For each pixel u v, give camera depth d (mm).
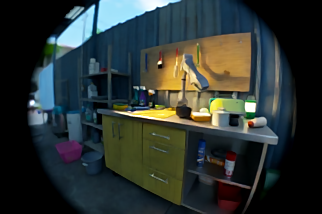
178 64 1347
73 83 2899
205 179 1096
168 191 911
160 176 936
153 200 1085
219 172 818
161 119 846
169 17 1349
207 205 852
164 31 1431
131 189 1214
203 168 872
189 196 952
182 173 827
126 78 1838
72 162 1595
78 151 1660
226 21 1068
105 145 1301
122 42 1830
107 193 1127
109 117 1199
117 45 1861
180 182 844
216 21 1095
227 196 892
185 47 1281
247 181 701
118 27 1815
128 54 1786
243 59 1011
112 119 1176
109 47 1383
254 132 581
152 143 940
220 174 795
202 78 806
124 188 1220
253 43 978
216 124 703
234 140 1094
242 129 636
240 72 1039
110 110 1194
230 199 884
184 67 907
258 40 933
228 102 840
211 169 857
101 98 1670
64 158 1504
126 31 1732
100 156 1539
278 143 951
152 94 1446
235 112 807
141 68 1630
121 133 1126
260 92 996
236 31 1019
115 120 1153
